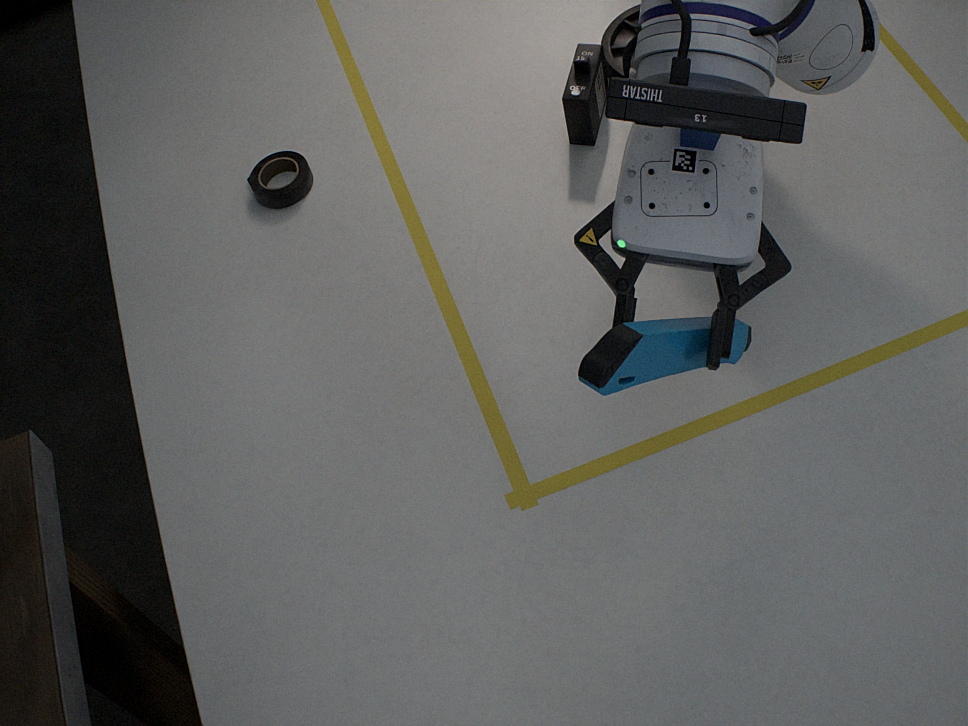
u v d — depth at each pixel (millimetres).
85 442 2015
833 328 953
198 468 995
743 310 979
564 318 1007
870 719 782
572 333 998
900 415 900
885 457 884
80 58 1334
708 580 860
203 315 1084
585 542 895
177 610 927
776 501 883
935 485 864
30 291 2235
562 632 860
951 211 993
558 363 985
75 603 1010
